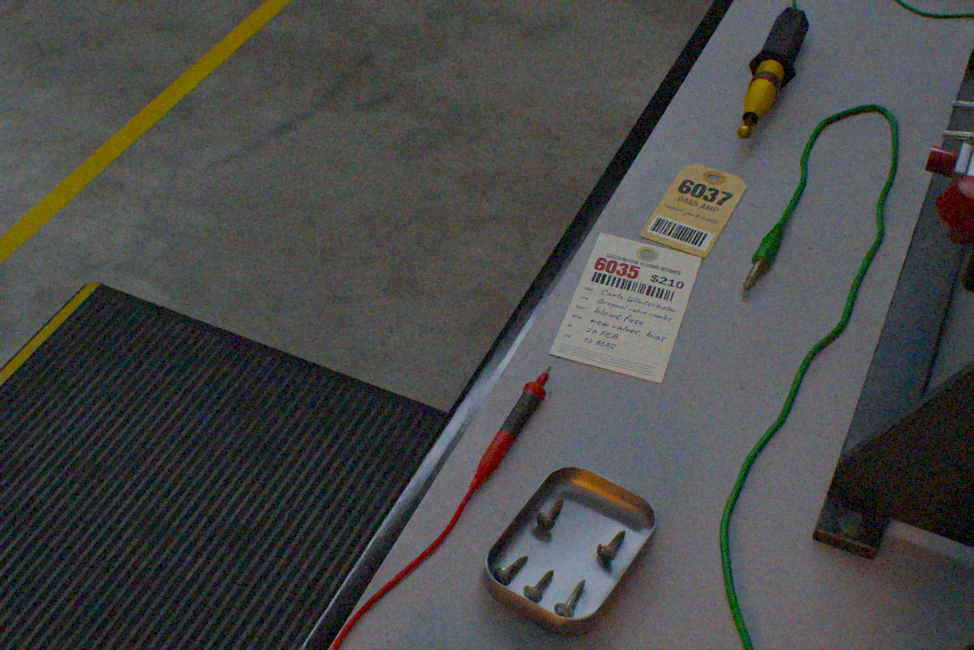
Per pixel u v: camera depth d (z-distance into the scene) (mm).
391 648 743
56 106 2467
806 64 1197
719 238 1013
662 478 840
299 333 2053
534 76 2592
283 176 2335
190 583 1706
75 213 2243
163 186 2303
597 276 974
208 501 1804
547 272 979
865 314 957
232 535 1764
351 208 2277
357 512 1801
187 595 1692
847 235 1022
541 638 751
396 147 2408
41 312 2065
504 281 2157
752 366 915
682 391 895
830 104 1152
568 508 812
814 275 986
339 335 2053
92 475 1829
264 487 1826
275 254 2184
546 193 2327
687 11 2796
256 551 1748
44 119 2436
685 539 805
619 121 2493
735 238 1014
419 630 752
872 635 759
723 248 1005
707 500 828
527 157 2400
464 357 2029
